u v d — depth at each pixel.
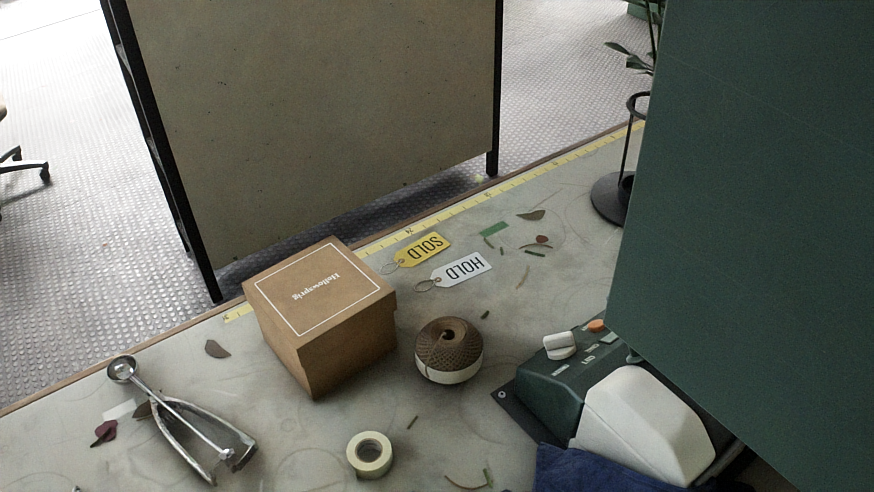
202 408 0.655
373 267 0.849
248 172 1.872
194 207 1.820
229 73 1.657
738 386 0.240
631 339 0.291
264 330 0.724
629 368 0.533
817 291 0.191
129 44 1.442
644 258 0.261
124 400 0.684
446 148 2.332
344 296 0.668
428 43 2.011
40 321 2.016
